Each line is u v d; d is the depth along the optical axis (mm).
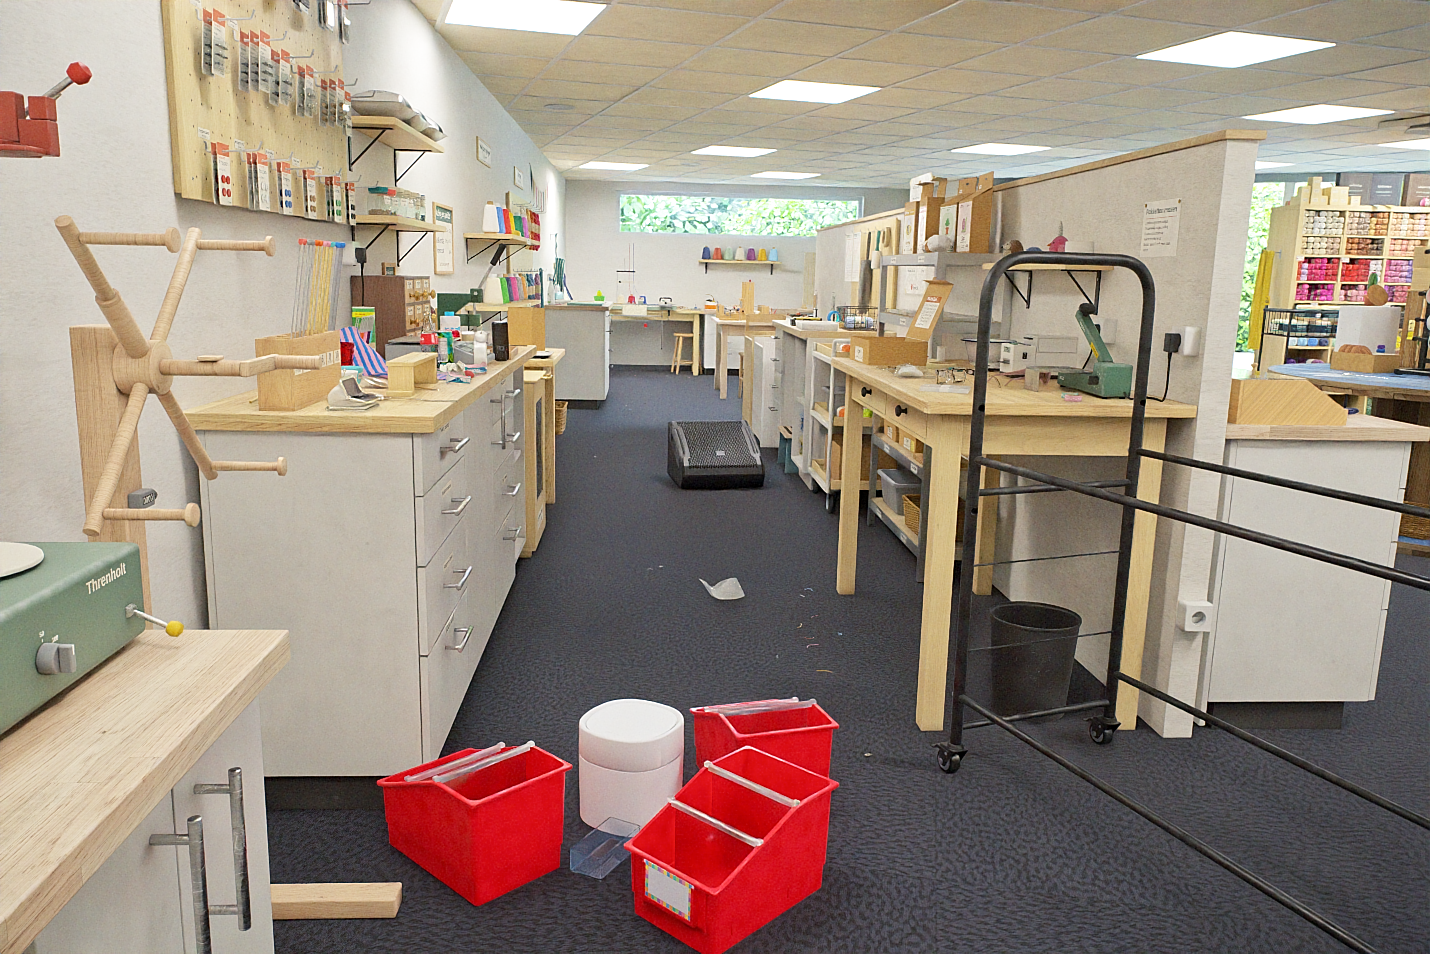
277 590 2279
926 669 2851
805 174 11300
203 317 2315
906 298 5737
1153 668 2930
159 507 2113
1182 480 2783
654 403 9900
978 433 2458
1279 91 5893
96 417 1555
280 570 2271
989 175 4076
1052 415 2690
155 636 1168
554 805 2138
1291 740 2876
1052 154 9084
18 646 918
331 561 2274
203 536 2327
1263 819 2448
